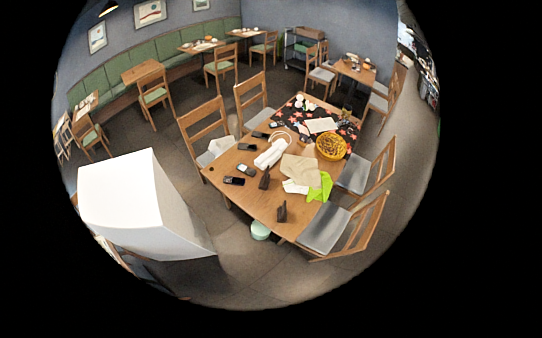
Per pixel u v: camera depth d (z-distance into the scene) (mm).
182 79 3611
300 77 3528
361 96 2991
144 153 677
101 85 2407
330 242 795
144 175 587
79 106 1694
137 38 2747
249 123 1779
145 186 547
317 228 913
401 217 914
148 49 2992
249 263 1048
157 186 587
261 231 1120
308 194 853
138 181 560
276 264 1020
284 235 694
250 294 721
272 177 986
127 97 2712
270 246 1187
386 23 1902
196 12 3483
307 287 697
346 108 1290
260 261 1062
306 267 934
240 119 1733
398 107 2690
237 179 971
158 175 666
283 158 1087
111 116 2541
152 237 484
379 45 2315
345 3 2385
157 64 2483
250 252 1147
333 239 808
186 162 1965
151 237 482
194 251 809
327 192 842
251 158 1102
